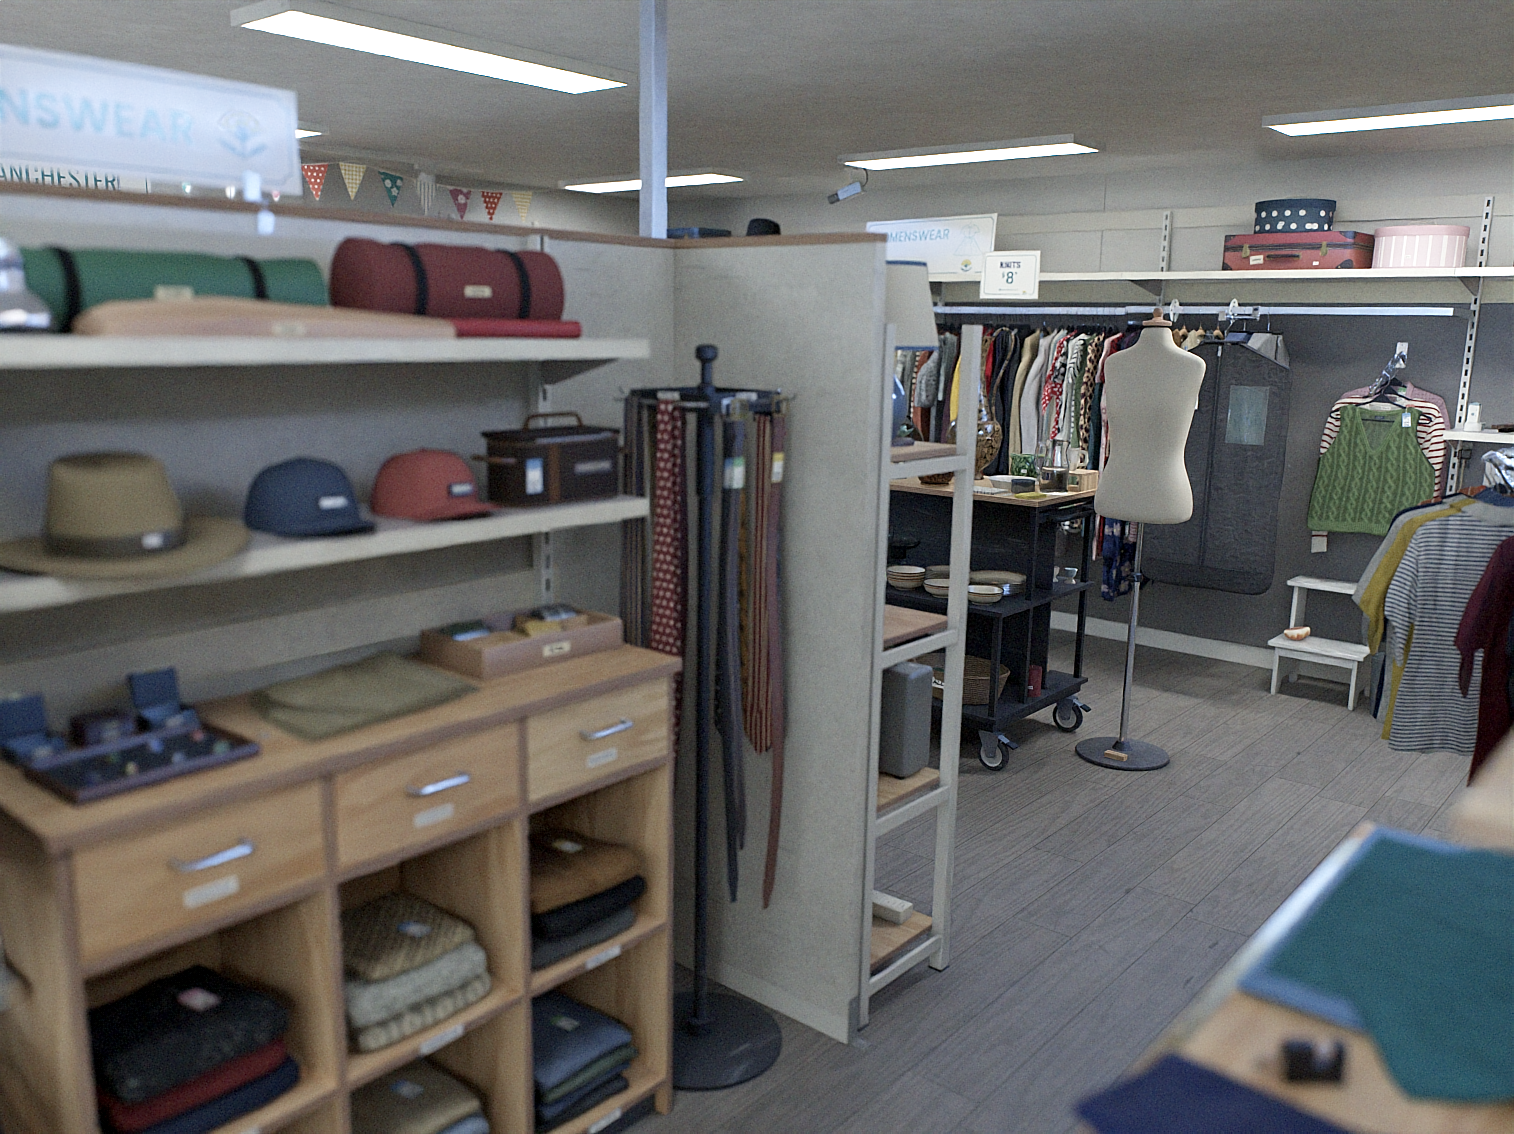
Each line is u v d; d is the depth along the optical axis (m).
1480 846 3.930
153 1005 1.863
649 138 2.719
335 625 2.237
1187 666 5.980
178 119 1.954
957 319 6.806
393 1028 1.984
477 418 2.436
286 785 1.736
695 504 2.856
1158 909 3.461
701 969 2.736
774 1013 2.903
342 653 2.278
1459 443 5.268
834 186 7.010
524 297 2.206
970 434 2.838
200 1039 1.748
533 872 2.293
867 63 3.710
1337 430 5.434
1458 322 5.228
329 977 1.858
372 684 2.075
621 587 2.492
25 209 1.774
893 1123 2.510
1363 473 5.313
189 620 2.046
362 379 2.229
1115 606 6.432
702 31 3.341
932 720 5.088
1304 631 5.475
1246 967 1.472
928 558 5.061
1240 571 5.186
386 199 6.557
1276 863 3.776
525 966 2.158
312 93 4.381
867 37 3.375
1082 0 2.956
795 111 4.568
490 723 2.003
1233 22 3.139
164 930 1.638
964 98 4.247
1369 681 5.506
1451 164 5.185
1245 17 3.087
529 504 2.187
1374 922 1.541
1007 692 4.749
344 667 2.097
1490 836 0.917
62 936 1.539
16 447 1.809
